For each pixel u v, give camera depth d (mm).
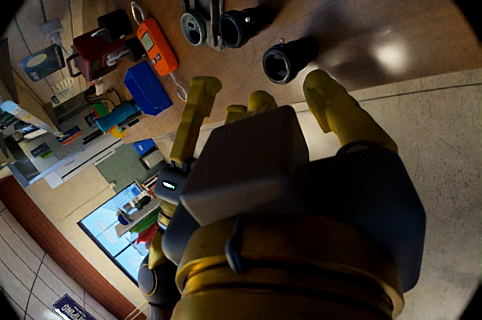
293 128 65
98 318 4328
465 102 845
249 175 54
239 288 50
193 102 232
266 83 375
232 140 71
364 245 53
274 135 62
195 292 59
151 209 3567
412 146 1145
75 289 4396
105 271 5013
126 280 5268
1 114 778
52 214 4430
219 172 60
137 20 522
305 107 1527
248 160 59
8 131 1561
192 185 61
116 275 5145
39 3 599
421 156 1137
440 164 1080
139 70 656
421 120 1036
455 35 167
